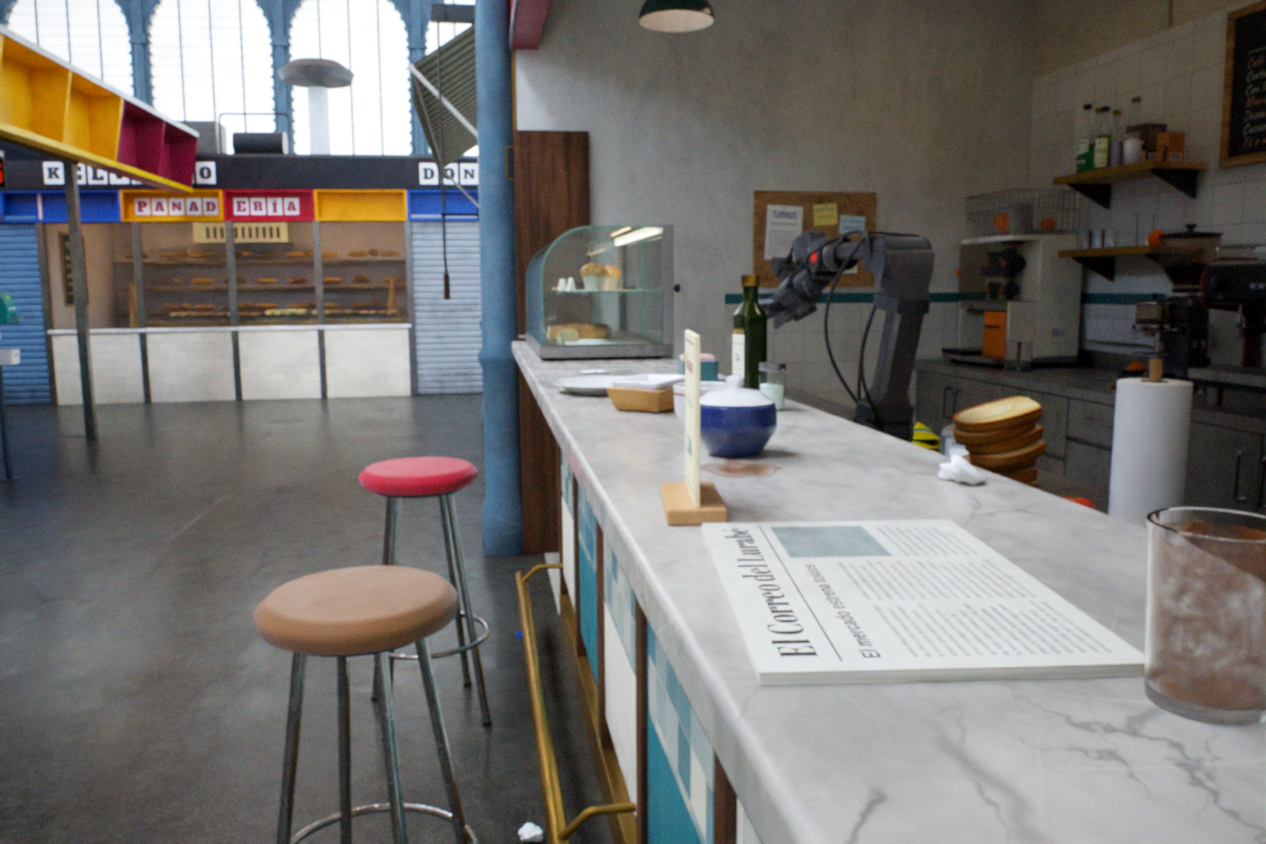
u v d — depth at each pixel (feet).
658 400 4.644
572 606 11.091
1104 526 2.433
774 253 14.734
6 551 14.924
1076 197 14.076
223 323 36.277
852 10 14.436
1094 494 5.429
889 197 14.953
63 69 23.152
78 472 21.531
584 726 8.897
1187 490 9.455
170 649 10.820
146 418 30.713
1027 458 5.277
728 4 14.120
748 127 14.431
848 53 14.521
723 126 14.367
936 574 1.970
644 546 2.288
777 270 6.139
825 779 1.195
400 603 4.973
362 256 41.870
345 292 42.663
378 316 37.416
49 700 9.432
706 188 14.459
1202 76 11.462
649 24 10.643
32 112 23.138
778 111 14.471
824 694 1.447
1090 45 13.631
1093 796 1.141
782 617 1.723
